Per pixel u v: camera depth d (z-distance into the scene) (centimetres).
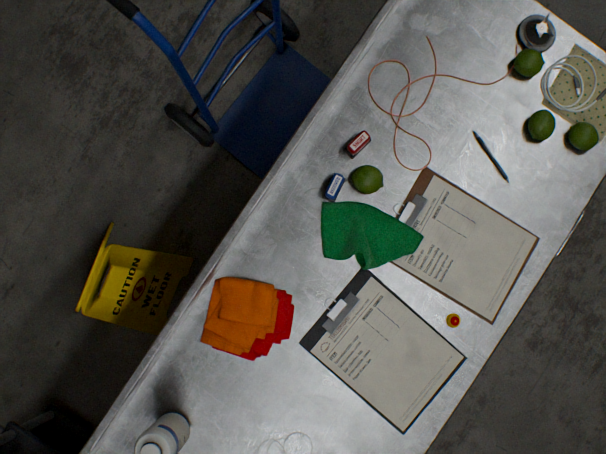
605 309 278.2
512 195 189.9
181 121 261.6
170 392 187.6
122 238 279.6
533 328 277.9
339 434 187.1
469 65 191.6
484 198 189.9
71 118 281.8
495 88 191.3
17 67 282.8
